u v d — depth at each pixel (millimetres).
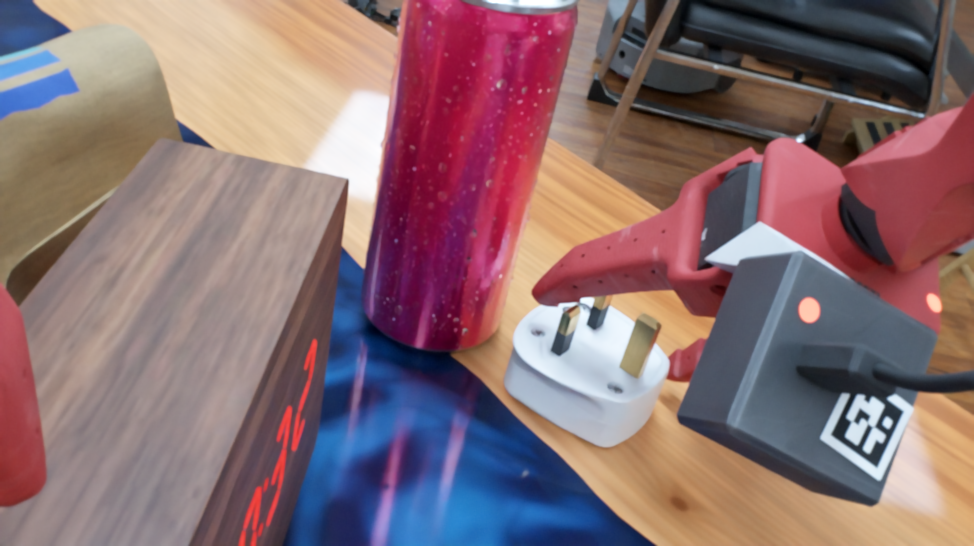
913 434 357
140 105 306
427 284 318
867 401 203
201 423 163
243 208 218
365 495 283
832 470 200
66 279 187
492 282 325
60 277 187
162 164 226
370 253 332
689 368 330
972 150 207
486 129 285
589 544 285
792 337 198
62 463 151
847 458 201
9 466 117
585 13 2960
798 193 262
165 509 148
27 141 286
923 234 223
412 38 280
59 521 142
